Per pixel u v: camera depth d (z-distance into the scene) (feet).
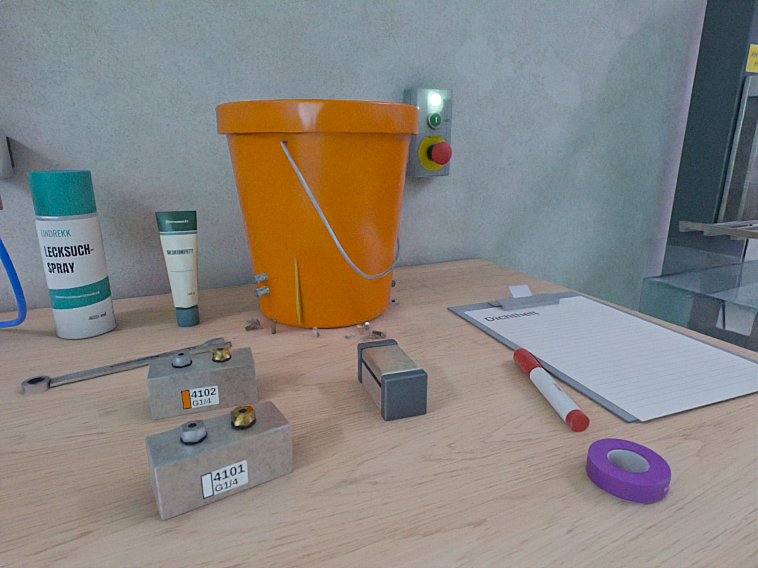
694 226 3.041
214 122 2.430
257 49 2.429
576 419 1.296
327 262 1.913
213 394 1.400
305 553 0.919
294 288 1.966
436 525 0.987
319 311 1.992
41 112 2.127
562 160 3.448
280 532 0.968
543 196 3.458
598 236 3.797
